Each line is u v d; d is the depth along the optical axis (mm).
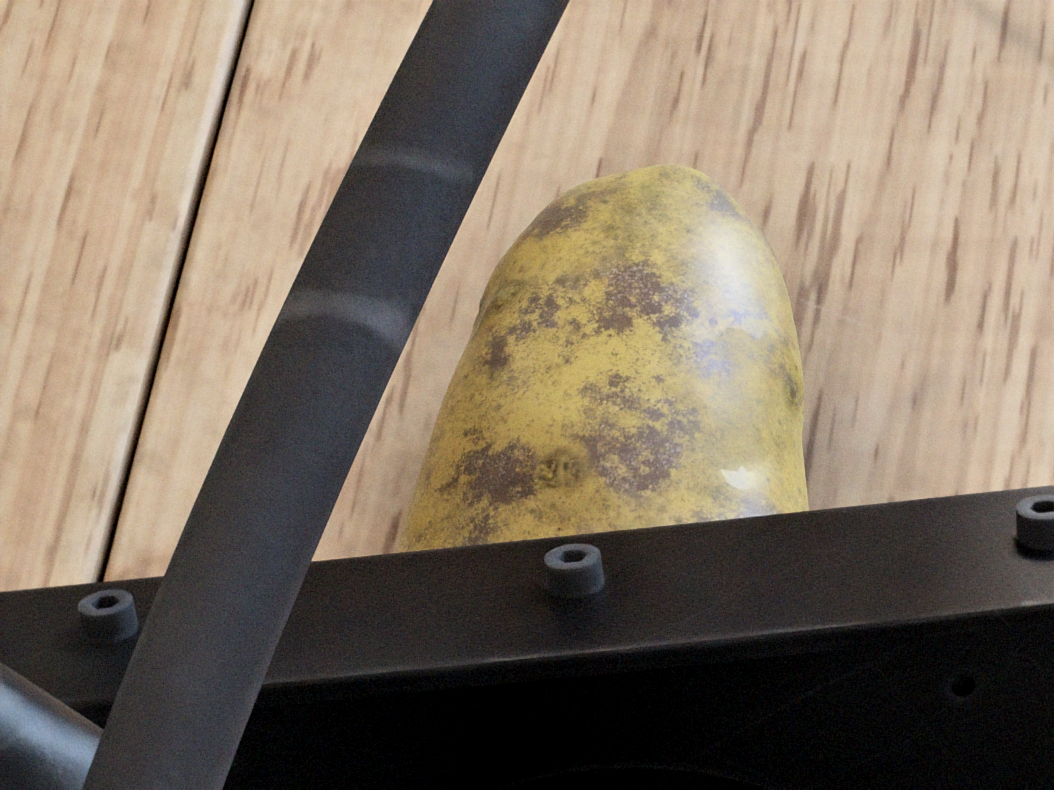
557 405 280
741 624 202
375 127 102
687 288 288
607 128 333
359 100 337
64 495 318
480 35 102
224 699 96
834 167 330
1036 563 206
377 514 315
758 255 296
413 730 213
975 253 325
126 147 336
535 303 290
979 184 328
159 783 95
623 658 201
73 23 343
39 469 319
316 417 98
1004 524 213
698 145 332
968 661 212
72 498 317
